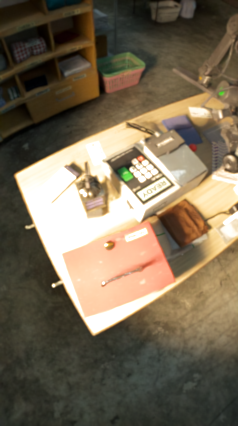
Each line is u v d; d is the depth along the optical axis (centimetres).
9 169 182.5
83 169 75.7
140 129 79.0
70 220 68.5
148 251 56.7
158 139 66.0
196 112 87.7
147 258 56.0
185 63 250.9
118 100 215.4
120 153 69.4
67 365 122.3
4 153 189.5
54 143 193.0
